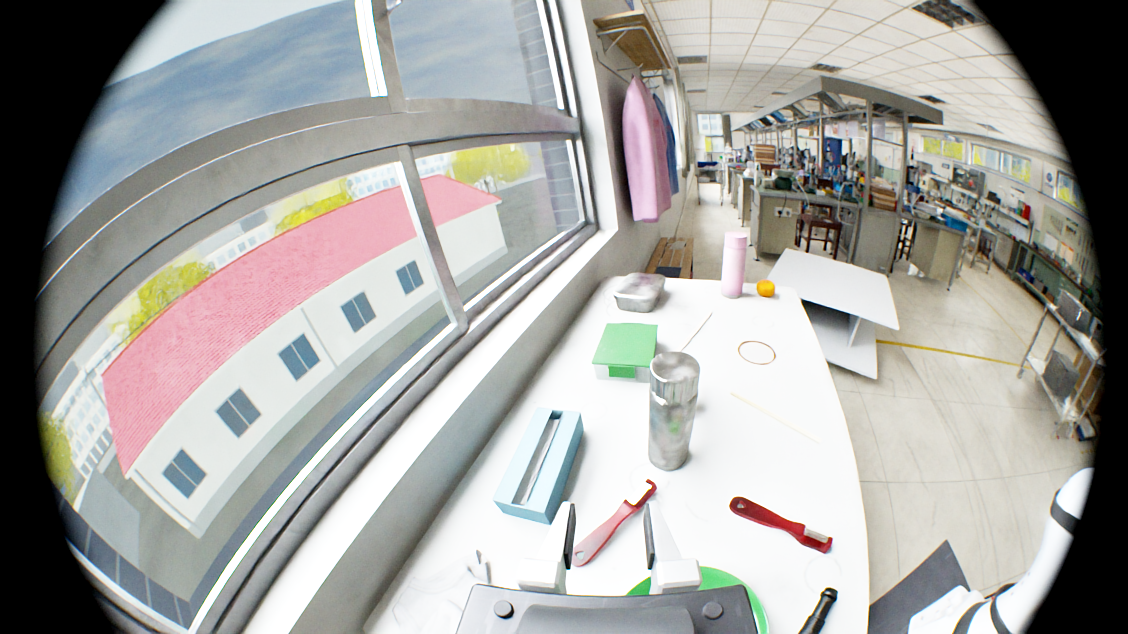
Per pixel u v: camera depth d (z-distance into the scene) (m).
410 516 0.416
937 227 1.547
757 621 0.230
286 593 0.226
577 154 1.101
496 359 0.612
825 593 0.218
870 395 1.209
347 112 0.306
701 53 3.083
